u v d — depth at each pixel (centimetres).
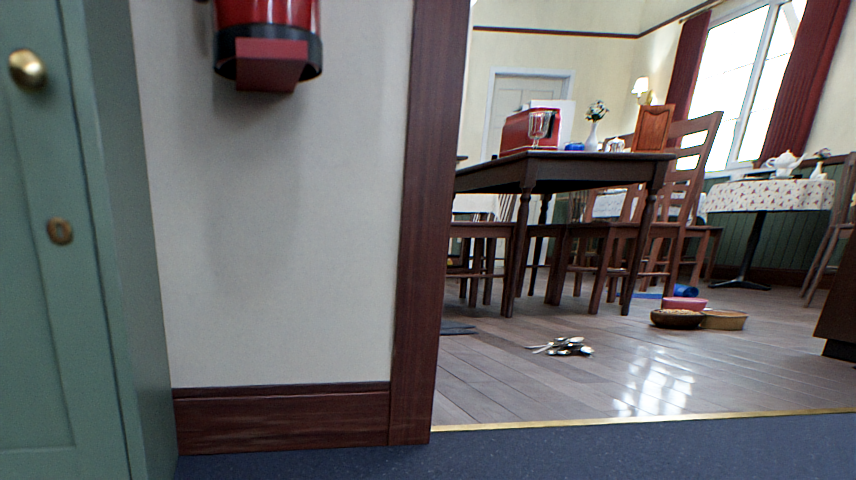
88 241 58.9
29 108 53.5
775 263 475.4
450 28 84.1
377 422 109.5
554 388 154.3
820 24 421.7
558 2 594.5
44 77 50.5
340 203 93.2
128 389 65.9
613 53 621.9
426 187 92.8
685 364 183.1
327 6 81.9
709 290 426.1
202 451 106.8
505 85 629.2
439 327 103.1
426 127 89.1
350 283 98.8
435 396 146.4
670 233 285.6
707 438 116.7
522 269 367.3
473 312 303.0
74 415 66.3
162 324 93.5
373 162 91.4
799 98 438.4
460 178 330.9
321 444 109.7
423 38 84.1
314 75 79.6
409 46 85.4
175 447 101.8
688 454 108.2
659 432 120.2
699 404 140.1
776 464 103.6
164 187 88.6
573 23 604.5
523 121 264.7
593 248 709.7
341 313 100.8
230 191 90.1
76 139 55.0
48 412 66.5
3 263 59.3
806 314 298.5
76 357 63.6
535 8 593.8
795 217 456.5
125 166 67.9
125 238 65.4
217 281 95.5
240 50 68.1
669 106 256.0
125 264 64.5
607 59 623.5
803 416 131.0
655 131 260.5
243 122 86.5
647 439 116.1
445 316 288.3
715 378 165.6
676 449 110.7
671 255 292.0
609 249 283.6
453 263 691.3
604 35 612.0
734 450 110.3
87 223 58.2
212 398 102.8
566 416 130.6
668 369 176.3
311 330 101.3
